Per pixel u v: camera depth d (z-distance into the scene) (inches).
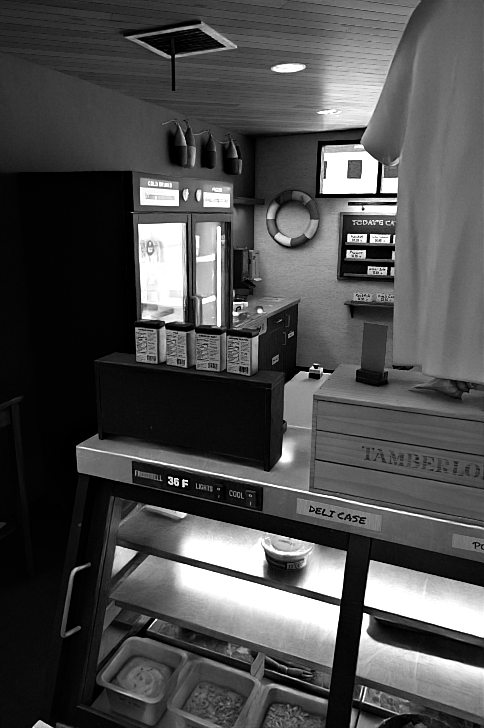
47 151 125.59
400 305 39.83
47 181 114.81
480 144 33.40
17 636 96.83
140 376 47.41
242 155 225.36
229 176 216.06
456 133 34.14
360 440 39.22
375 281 230.06
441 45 34.88
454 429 36.56
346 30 103.59
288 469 45.25
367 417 38.59
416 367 232.81
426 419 37.09
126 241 111.35
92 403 124.24
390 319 232.21
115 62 120.04
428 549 38.99
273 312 207.16
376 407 38.28
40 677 88.47
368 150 39.52
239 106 169.12
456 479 37.33
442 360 36.97
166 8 90.66
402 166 37.98
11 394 103.40
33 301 123.76
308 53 117.15
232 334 44.27
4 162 114.81
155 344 47.09
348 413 39.04
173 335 46.40
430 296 37.03
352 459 39.78
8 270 118.77
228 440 45.56
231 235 153.88
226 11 92.59
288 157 232.52
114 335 117.56
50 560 117.63
